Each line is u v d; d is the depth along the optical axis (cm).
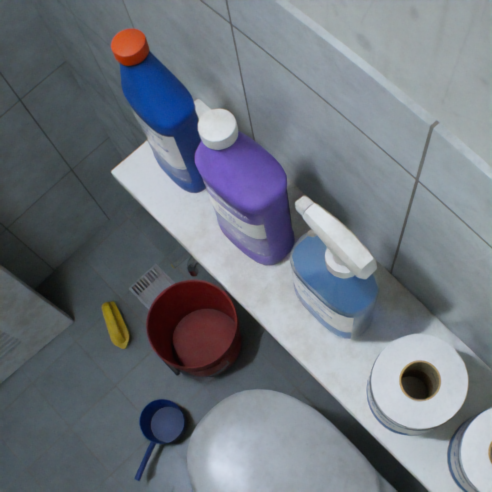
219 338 224.8
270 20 61.1
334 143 72.8
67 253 230.4
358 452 172.2
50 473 217.4
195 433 174.0
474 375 88.6
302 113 73.1
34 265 219.8
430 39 46.4
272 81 72.4
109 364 224.5
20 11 135.3
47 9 129.4
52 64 156.5
